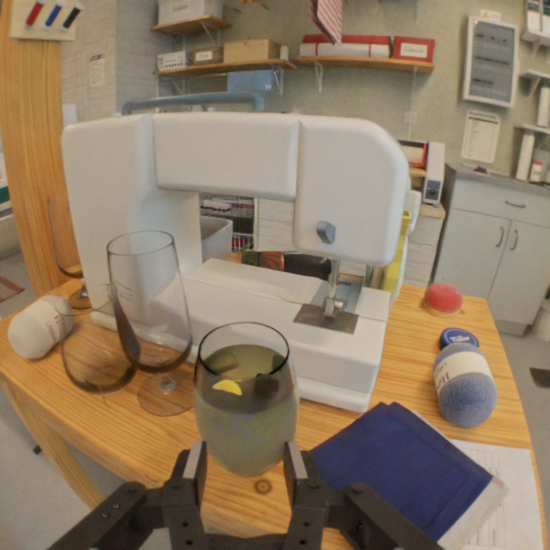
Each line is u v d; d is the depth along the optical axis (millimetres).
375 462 260
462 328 471
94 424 285
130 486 106
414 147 1488
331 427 308
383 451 270
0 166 577
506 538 176
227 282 426
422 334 458
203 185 293
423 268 1493
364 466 256
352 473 250
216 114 266
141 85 1868
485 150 1640
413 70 1568
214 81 2042
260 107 256
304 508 100
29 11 330
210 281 427
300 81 1863
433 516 205
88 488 562
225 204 1851
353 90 1781
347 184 247
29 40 365
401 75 1647
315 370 321
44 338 346
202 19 1633
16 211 501
